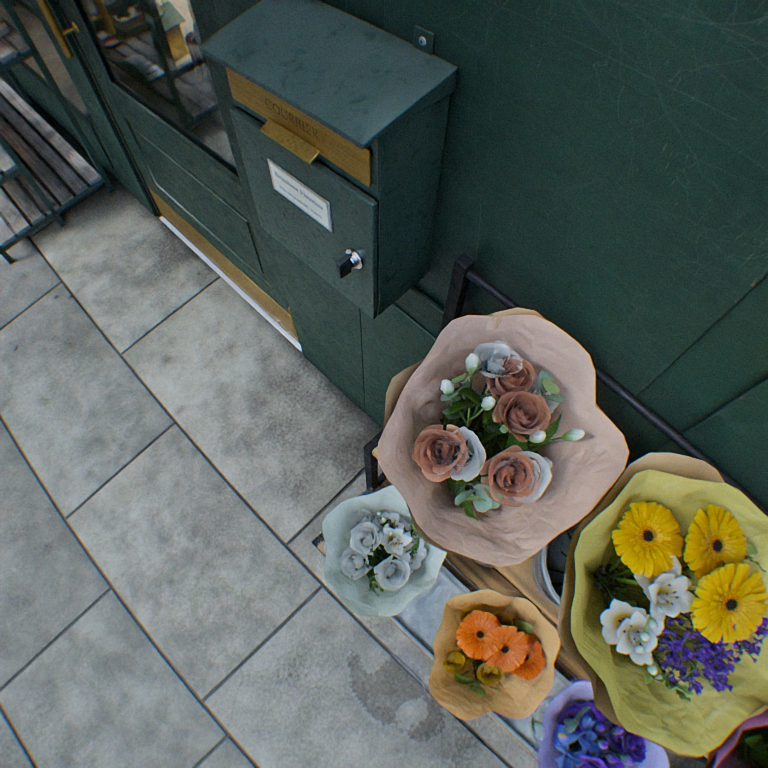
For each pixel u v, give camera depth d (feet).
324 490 5.532
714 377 1.786
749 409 1.722
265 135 2.141
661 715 1.624
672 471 1.793
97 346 6.278
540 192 1.814
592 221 1.726
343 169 1.923
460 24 1.527
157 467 5.611
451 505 2.154
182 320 6.444
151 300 6.581
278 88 1.728
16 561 5.097
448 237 2.434
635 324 1.904
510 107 1.636
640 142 1.379
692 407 1.980
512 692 2.981
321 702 4.613
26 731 4.376
